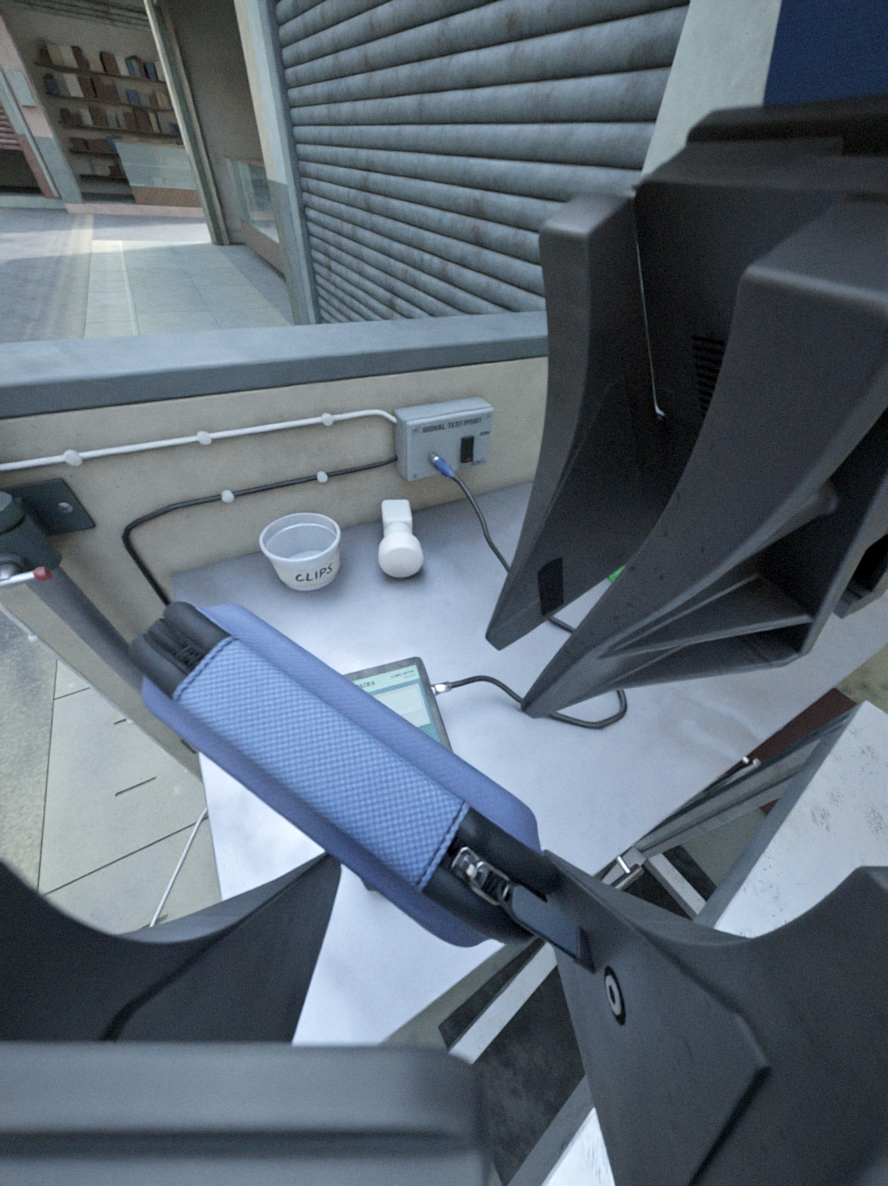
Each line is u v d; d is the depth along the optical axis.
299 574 0.505
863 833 0.377
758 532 0.063
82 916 0.886
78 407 0.384
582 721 0.426
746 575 0.101
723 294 0.069
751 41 0.679
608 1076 0.080
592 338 0.086
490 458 0.686
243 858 0.329
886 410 0.051
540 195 1.222
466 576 0.574
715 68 0.728
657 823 0.370
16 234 6.098
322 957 0.292
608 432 0.103
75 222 7.241
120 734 1.159
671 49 0.839
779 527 0.062
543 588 0.138
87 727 1.166
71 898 0.906
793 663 0.508
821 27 0.053
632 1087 0.071
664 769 0.404
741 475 0.062
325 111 2.181
